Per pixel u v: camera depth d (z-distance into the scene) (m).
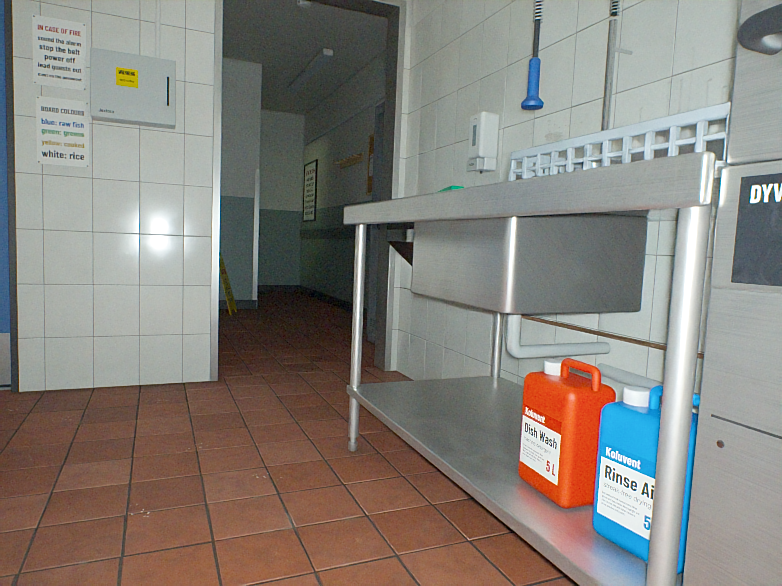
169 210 2.706
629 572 0.884
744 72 0.641
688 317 0.725
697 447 0.692
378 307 3.338
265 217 7.851
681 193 0.690
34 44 2.422
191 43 2.672
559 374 1.173
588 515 1.071
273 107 7.560
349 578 1.229
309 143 7.681
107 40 2.532
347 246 6.133
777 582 0.603
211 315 2.828
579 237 1.313
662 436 0.754
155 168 2.663
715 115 0.753
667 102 1.547
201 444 1.984
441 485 1.726
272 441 2.045
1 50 2.476
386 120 3.235
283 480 1.717
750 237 0.628
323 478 1.744
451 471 1.277
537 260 1.271
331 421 2.303
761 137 0.623
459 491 1.689
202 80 2.707
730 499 0.652
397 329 3.262
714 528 0.671
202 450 1.934
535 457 1.154
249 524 1.443
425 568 1.279
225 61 5.570
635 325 1.647
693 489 0.697
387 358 3.246
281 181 7.890
